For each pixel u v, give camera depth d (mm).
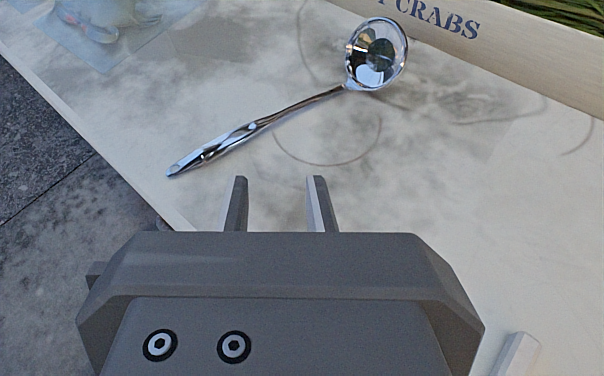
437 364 83
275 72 322
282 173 259
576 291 193
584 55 236
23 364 993
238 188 170
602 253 203
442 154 252
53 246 1196
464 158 248
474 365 180
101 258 1150
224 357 86
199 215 247
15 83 1736
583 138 246
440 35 303
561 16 309
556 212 219
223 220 145
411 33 323
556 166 237
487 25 269
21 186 1361
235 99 309
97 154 1408
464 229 220
